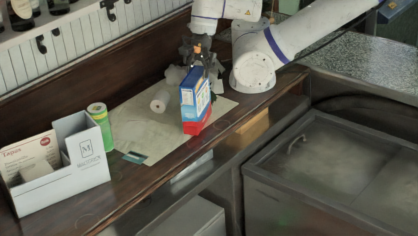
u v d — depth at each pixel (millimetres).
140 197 2009
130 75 2586
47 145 1991
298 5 3525
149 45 2620
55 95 2301
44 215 1932
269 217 2459
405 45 2764
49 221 1906
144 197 2017
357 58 2687
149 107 2454
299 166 2438
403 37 3648
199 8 2161
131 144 2238
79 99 2402
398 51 2718
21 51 2147
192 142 2225
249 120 2388
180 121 2349
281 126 2618
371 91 2504
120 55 2503
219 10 2166
